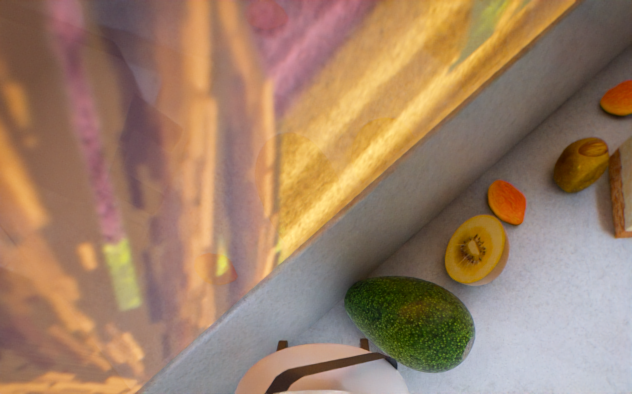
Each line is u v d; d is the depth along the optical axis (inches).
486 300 12.80
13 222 3.98
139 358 7.67
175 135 4.45
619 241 12.55
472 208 13.03
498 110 9.75
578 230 12.68
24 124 3.39
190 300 7.29
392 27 5.40
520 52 8.39
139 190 4.69
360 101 6.16
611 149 12.76
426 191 10.74
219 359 10.07
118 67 3.54
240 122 4.92
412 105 7.24
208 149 4.91
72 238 4.58
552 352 12.51
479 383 12.65
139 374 8.16
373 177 8.38
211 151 4.96
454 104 8.30
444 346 10.07
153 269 5.94
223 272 7.31
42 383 6.26
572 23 8.76
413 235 13.15
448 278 12.95
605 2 9.08
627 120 12.77
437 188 11.14
